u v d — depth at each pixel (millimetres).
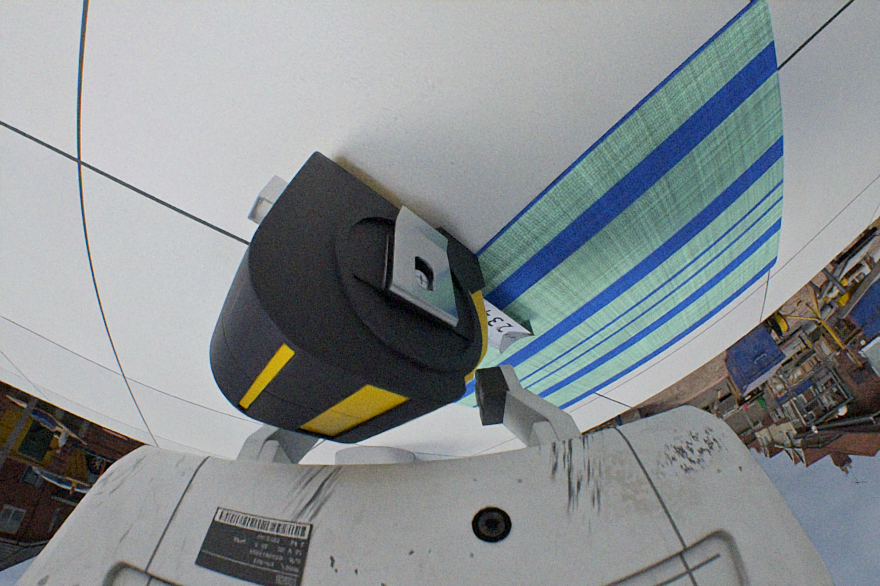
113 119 63
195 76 66
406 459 381
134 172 83
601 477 55
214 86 71
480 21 71
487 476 60
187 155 87
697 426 61
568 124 101
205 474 57
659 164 113
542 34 74
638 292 186
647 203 130
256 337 50
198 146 86
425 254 94
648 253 158
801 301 2164
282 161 100
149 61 55
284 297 51
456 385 76
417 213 127
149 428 309
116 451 2523
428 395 66
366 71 81
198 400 239
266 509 51
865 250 743
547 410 87
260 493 55
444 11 68
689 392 3694
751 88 76
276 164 100
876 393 2873
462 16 70
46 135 52
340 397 61
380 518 52
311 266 60
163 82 62
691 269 174
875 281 485
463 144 106
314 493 57
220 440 334
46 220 77
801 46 53
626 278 173
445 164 111
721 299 213
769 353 2020
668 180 120
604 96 91
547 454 64
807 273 212
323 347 52
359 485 59
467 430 352
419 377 67
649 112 94
